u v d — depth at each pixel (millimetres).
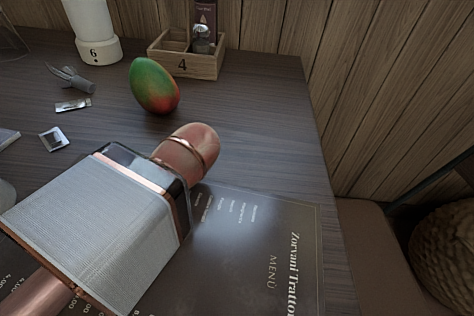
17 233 143
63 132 345
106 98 413
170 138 234
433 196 1033
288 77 518
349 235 576
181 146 230
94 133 348
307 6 575
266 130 382
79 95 413
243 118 401
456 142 820
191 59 455
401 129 802
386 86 700
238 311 198
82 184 171
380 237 578
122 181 175
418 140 828
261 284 214
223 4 588
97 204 160
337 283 227
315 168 331
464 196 1016
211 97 439
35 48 527
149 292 203
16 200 263
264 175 315
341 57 652
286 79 510
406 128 797
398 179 976
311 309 203
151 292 203
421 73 664
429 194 1026
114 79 459
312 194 299
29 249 137
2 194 236
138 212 158
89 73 468
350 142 867
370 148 873
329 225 270
